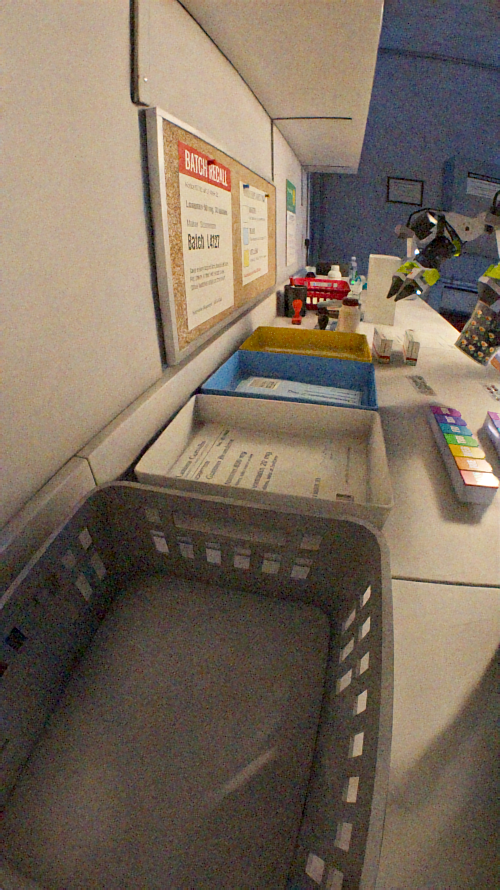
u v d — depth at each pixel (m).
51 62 0.134
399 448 0.418
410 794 0.126
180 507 0.239
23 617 0.167
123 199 0.273
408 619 0.229
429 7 0.879
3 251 0.171
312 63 0.387
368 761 0.103
